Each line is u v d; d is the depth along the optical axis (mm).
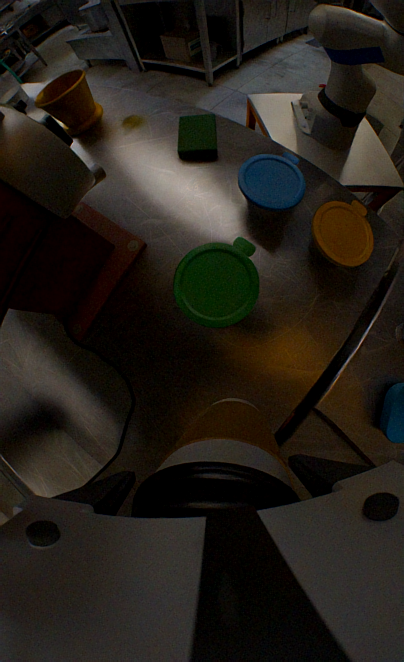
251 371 347
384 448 319
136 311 365
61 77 255
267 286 341
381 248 313
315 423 336
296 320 337
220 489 59
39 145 122
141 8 574
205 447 83
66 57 1314
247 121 578
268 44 1054
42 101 271
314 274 331
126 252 350
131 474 82
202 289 260
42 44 1400
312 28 145
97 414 379
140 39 876
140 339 365
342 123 355
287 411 341
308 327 335
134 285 364
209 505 55
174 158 352
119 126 362
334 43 155
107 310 371
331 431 333
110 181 367
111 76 1240
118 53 996
